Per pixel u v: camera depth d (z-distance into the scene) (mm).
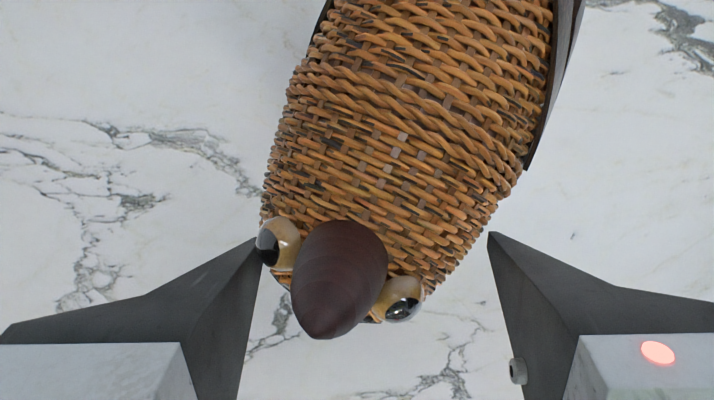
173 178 179
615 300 91
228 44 174
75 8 174
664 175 175
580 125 174
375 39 108
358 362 185
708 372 70
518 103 111
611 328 83
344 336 184
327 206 109
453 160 108
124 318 90
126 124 177
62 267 183
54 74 176
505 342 183
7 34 175
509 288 118
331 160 109
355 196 109
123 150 178
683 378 70
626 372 71
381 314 112
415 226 109
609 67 172
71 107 177
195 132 177
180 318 89
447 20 105
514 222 178
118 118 177
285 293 183
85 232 182
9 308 185
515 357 114
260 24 173
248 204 179
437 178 108
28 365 76
